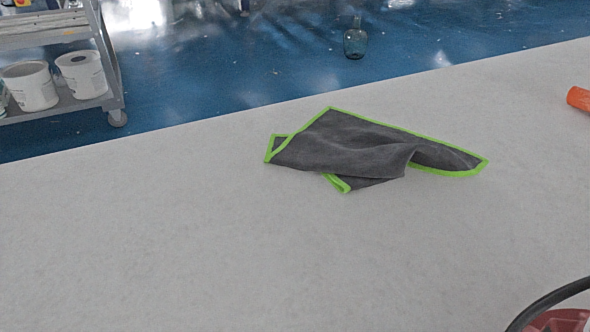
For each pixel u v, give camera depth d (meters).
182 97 2.438
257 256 0.441
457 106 0.701
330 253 0.442
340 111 0.686
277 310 0.388
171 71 2.750
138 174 0.563
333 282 0.412
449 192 0.519
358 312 0.384
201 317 0.382
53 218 0.494
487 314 0.379
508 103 0.705
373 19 3.563
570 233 0.458
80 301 0.398
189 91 2.501
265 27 3.443
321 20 3.565
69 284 0.415
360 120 0.664
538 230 0.463
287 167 0.569
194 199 0.519
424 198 0.511
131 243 0.459
